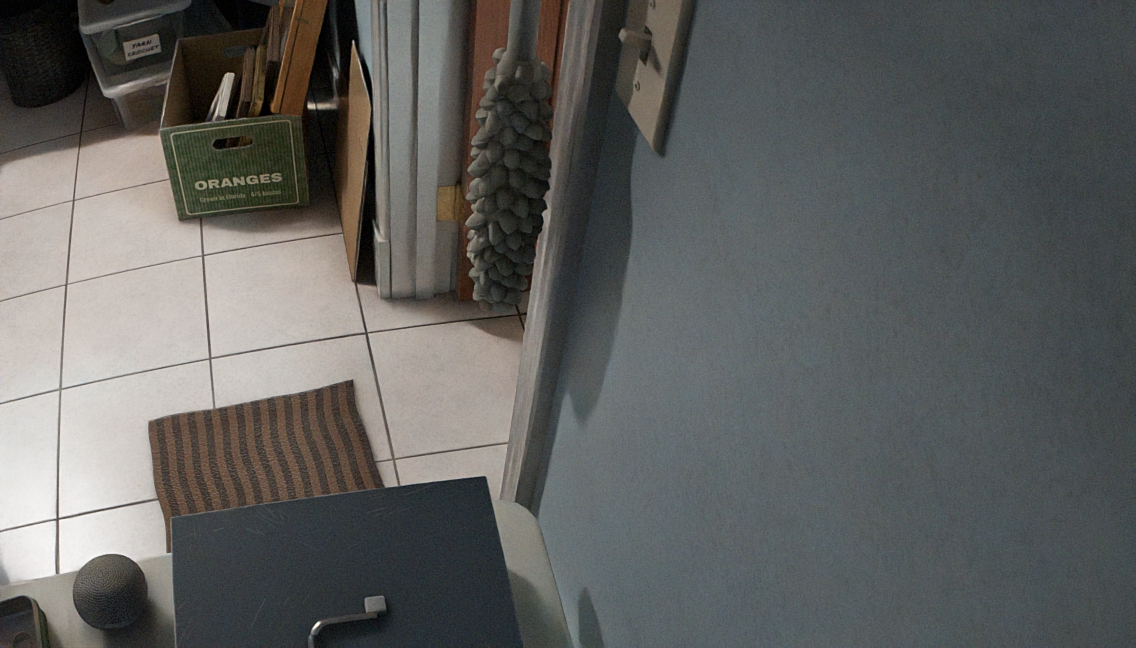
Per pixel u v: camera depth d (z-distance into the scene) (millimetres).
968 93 223
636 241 552
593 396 712
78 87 2259
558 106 586
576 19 503
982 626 294
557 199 646
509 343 1829
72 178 2076
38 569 1634
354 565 693
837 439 376
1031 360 238
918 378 305
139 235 1974
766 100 351
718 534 528
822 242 346
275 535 703
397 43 1303
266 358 1815
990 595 287
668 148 468
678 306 514
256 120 1749
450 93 1415
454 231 1734
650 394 592
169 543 1638
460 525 706
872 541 363
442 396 1775
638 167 517
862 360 341
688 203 464
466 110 1436
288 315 1861
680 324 518
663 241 511
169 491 1682
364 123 1561
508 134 565
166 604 782
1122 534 213
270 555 697
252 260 1929
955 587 308
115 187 2052
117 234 1979
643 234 538
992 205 234
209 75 2020
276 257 1931
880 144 283
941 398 294
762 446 450
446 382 1788
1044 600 256
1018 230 225
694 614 588
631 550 693
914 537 331
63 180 2075
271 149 1827
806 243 359
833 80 296
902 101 260
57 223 2006
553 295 704
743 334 442
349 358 1813
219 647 668
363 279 1901
